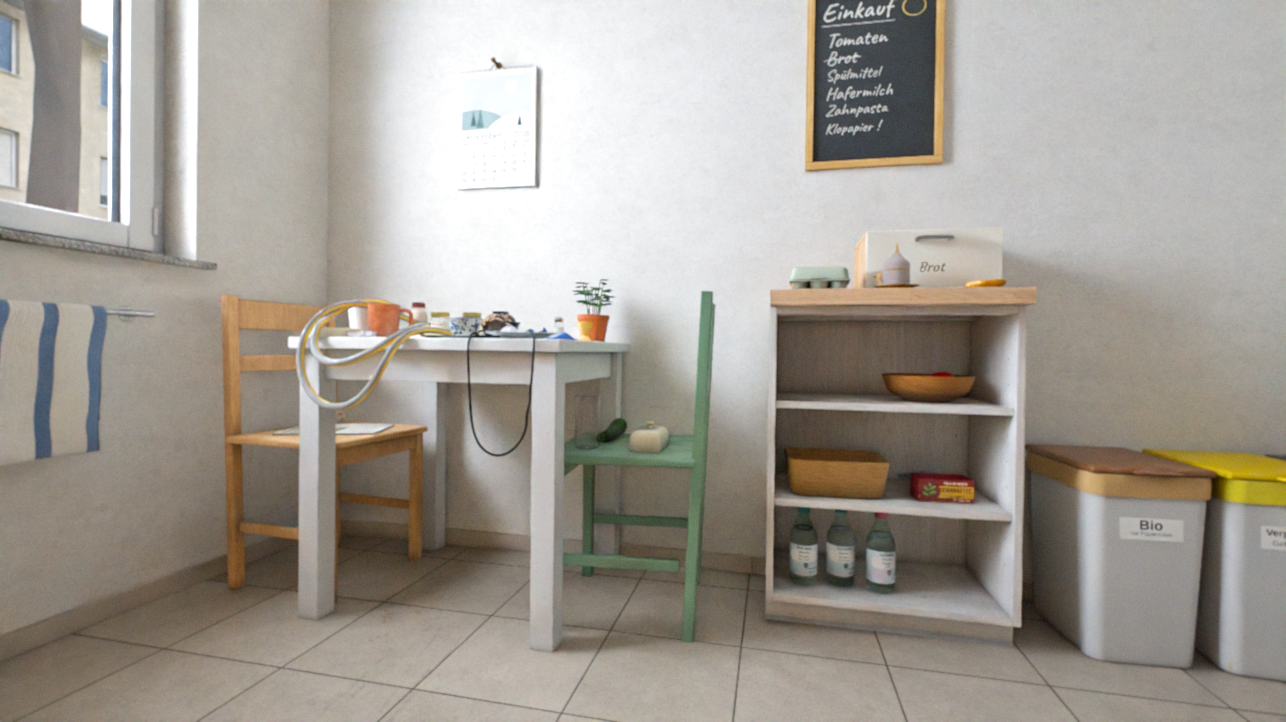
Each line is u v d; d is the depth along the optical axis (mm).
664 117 1865
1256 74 1513
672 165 1860
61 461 1358
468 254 2023
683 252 1853
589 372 1607
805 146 1753
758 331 1802
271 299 1917
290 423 2000
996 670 1266
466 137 2006
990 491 1477
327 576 1487
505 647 1336
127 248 1583
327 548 1486
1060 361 1618
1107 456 1414
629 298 1894
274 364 1774
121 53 1579
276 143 1927
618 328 1903
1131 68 1575
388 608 1528
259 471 1882
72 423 1301
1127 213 1579
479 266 2014
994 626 1379
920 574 1592
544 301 1961
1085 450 1500
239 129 1794
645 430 1465
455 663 1265
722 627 1447
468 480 2028
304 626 1424
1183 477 1259
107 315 1447
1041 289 1627
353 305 1525
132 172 1584
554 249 1952
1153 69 1564
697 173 1842
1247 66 1517
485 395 2012
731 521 1824
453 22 2031
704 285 1839
